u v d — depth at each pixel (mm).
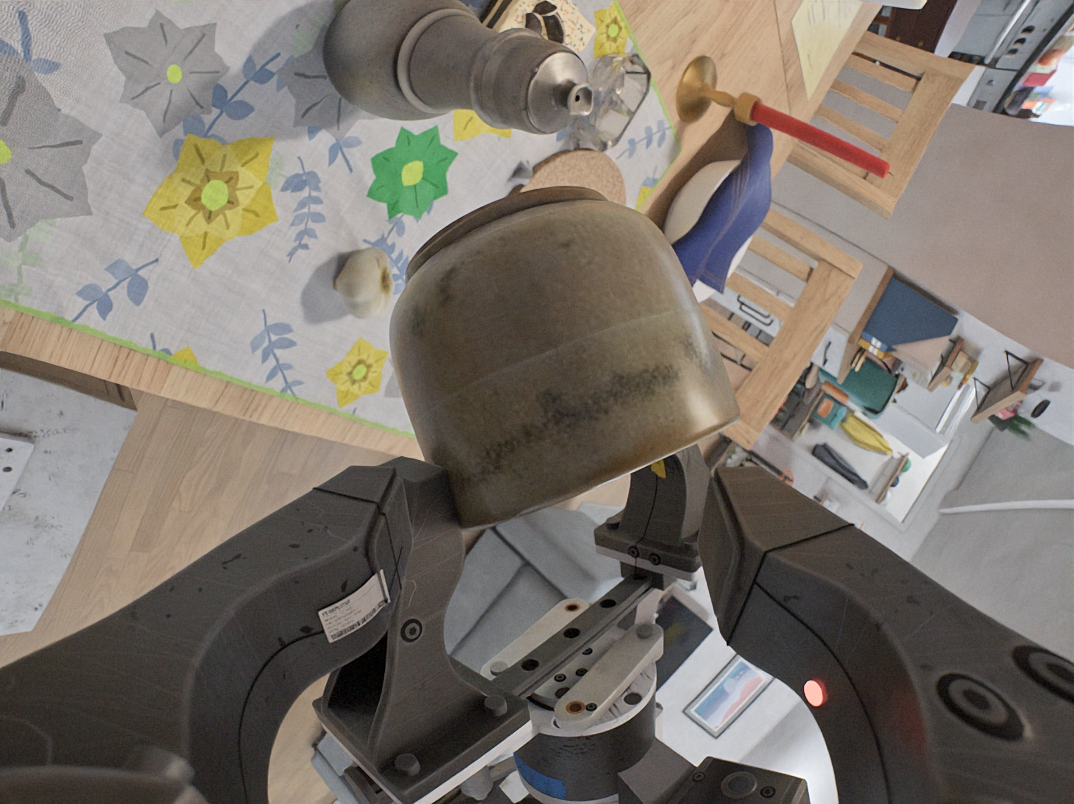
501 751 126
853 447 6498
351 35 234
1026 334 1439
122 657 51
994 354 1607
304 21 253
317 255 356
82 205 223
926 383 2456
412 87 240
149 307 284
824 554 68
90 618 1182
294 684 73
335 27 244
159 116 229
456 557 127
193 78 230
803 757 3155
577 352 112
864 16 771
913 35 1713
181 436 1169
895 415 3816
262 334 358
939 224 1646
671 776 167
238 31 231
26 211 205
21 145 192
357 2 238
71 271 235
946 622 52
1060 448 2705
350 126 317
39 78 186
